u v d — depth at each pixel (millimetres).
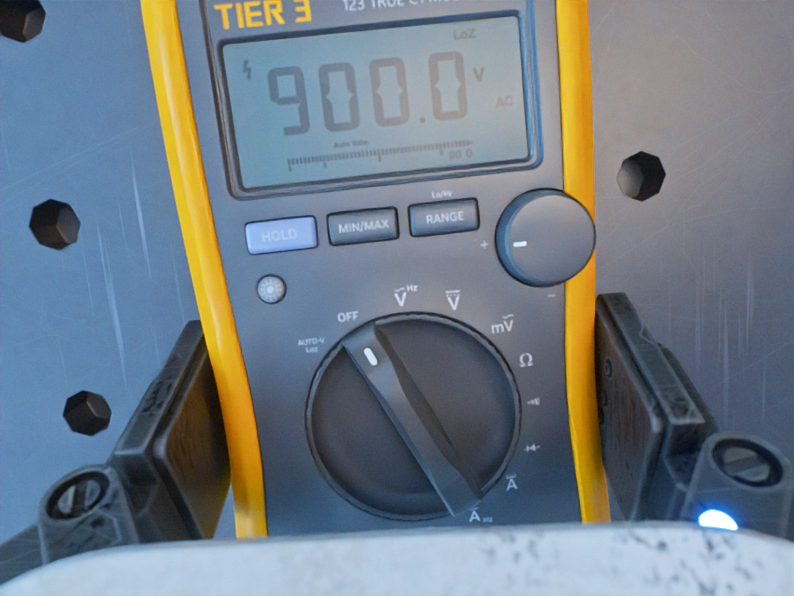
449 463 106
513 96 105
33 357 143
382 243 106
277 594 56
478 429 115
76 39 132
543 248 103
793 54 140
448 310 108
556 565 56
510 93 105
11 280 140
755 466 83
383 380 104
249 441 110
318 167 106
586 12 105
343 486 112
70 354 143
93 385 144
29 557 84
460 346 112
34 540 87
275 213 104
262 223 104
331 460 113
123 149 136
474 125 106
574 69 103
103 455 147
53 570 61
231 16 100
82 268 140
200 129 102
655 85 140
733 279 148
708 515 75
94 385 144
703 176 144
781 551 56
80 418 151
